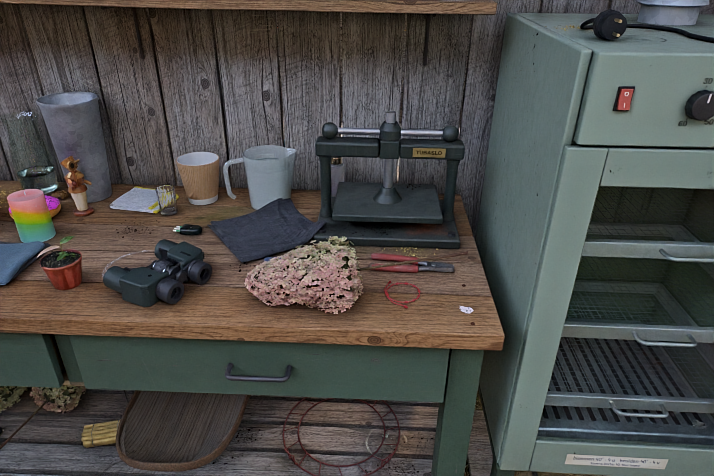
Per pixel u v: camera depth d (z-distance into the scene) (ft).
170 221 4.102
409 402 5.041
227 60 4.194
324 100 4.311
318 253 2.997
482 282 3.400
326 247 3.106
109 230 3.958
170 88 4.320
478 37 4.033
